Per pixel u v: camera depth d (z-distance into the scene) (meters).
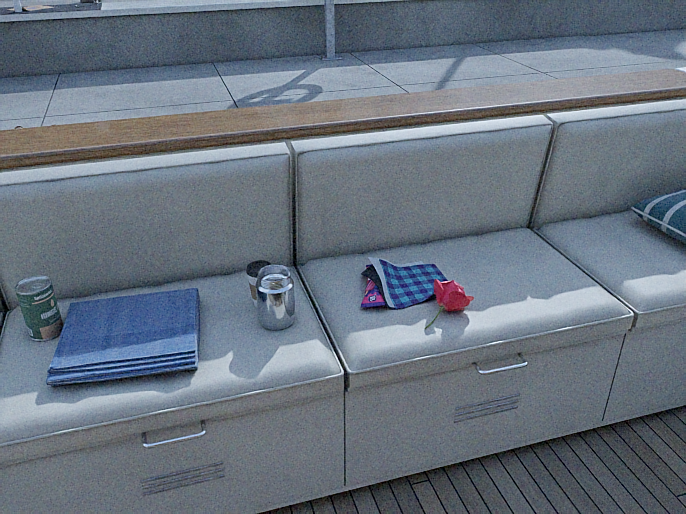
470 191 1.784
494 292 1.607
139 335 1.388
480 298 1.585
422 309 1.540
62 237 1.504
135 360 1.320
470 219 1.847
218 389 1.310
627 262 1.728
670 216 1.795
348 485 1.576
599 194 1.945
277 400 1.352
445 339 1.439
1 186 1.409
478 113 1.870
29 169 1.595
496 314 1.521
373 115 1.812
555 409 1.673
